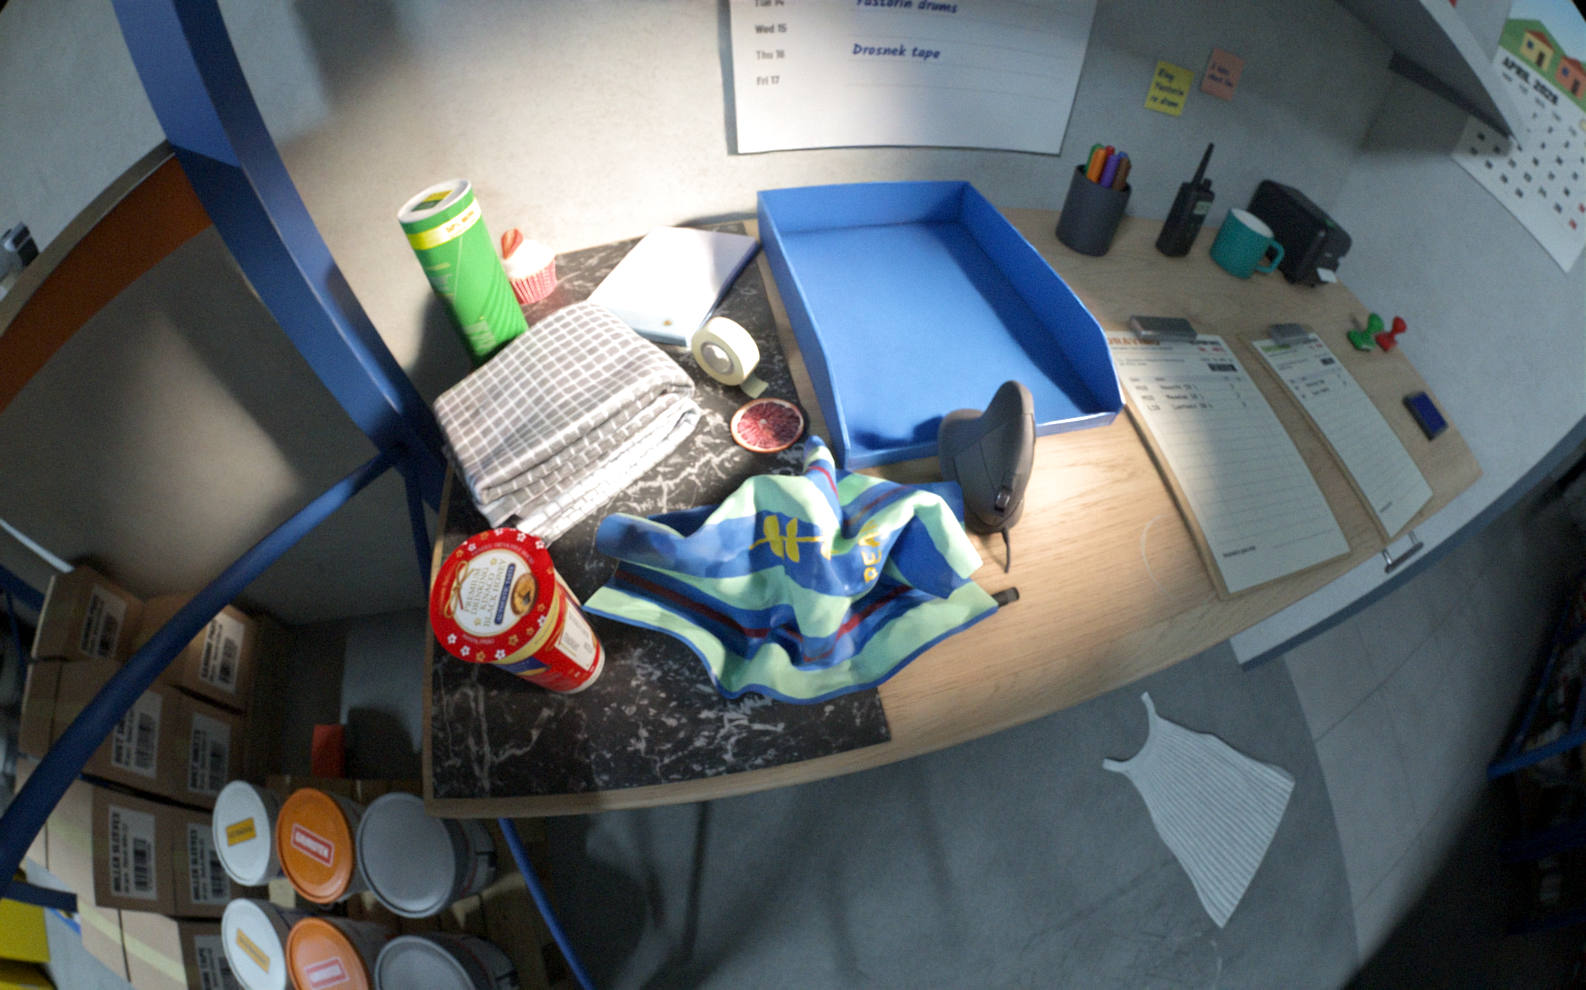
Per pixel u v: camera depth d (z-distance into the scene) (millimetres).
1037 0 390
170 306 405
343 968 520
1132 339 490
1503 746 766
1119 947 815
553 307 518
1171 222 568
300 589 1075
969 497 367
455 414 361
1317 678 1103
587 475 368
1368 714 1010
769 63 443
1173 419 431
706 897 939
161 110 158
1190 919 819
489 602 231
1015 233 496
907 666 328
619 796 284
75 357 342
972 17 412
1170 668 1173
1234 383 463
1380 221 541
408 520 960
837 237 575
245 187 263
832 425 406
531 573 240
